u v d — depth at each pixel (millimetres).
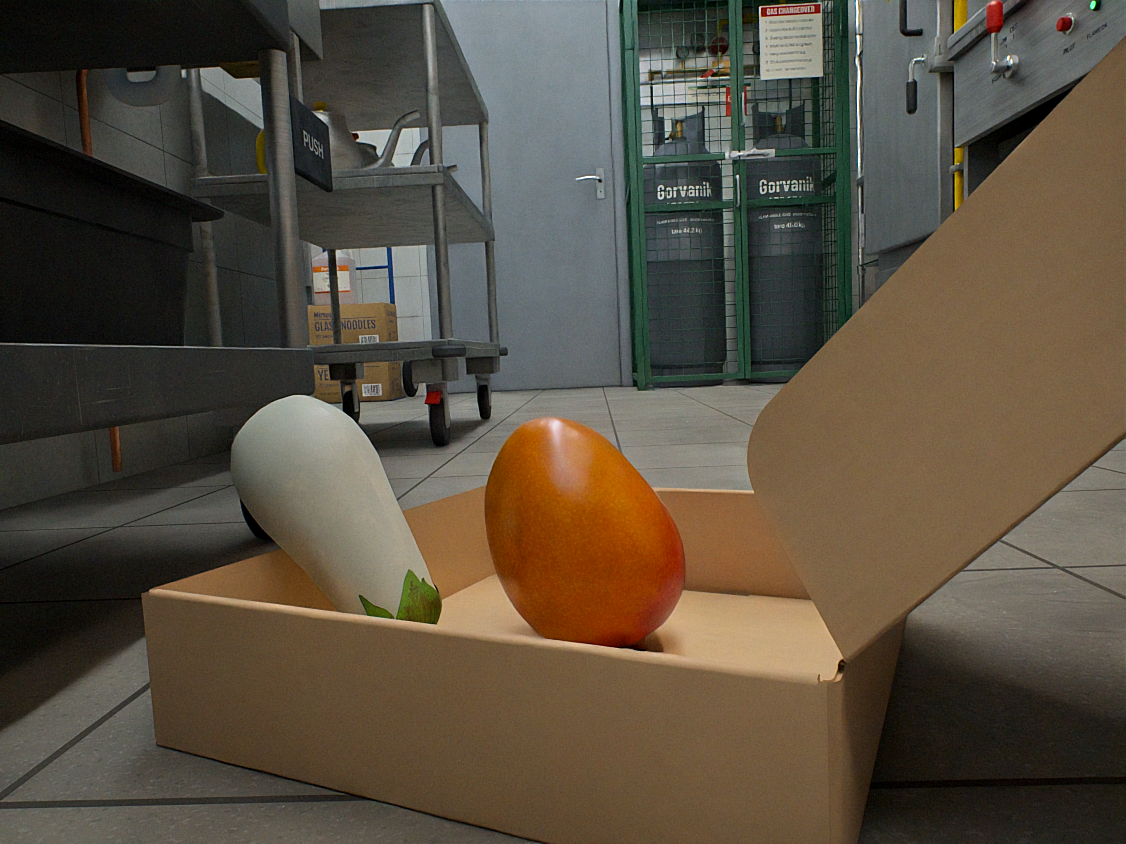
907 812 305
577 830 288
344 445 437
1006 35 1550
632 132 3521
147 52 805
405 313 4122
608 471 444
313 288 4108
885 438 241
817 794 248
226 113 1858
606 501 433
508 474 449
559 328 4102
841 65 3469
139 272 663
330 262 2355
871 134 2471
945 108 1999
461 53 1849
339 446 435
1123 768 328
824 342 4056
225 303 1812
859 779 291
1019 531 730
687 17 3926
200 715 370
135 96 1176
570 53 3978
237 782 349
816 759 247
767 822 256
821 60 3462
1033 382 223
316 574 425
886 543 244
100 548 835
